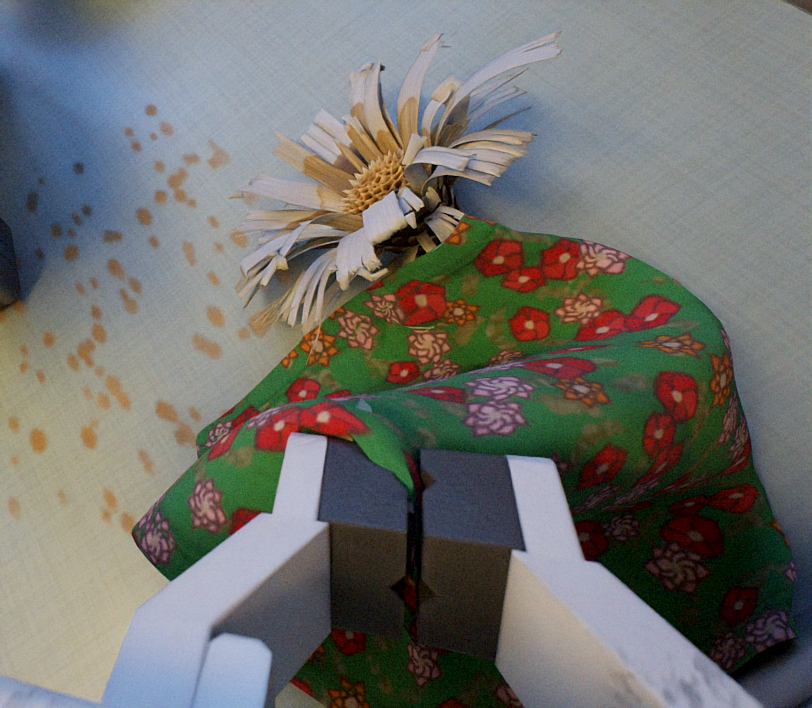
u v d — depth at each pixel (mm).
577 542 68
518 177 192
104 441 216
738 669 128
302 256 211
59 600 203
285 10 250
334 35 236
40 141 279
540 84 199
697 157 174
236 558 71
